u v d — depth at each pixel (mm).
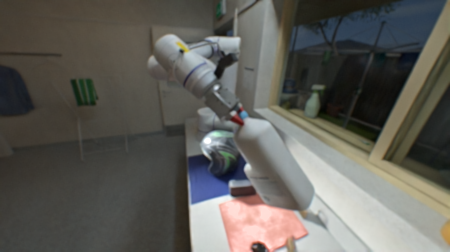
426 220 396
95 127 2475
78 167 1999
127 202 1552
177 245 1216
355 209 523
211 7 2376
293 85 1330
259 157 332
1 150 2121
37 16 1808
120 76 2323
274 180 326
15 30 1799
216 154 794
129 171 1962
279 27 1013
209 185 807
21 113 2043
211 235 582
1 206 1469
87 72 2172
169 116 2642
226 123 1092
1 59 1850
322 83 4080
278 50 1044
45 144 2331
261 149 324
